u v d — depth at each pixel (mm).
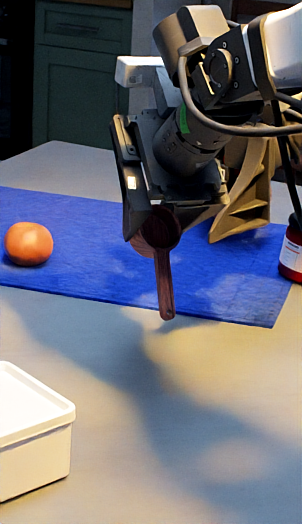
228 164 1174
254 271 1440
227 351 1221
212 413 1087
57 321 1273
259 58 868
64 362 1176
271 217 1662
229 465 997
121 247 1498
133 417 1072
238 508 931
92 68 3576
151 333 1256
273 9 3791
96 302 1330
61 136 3722
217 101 938
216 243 1531
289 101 845
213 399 1115
